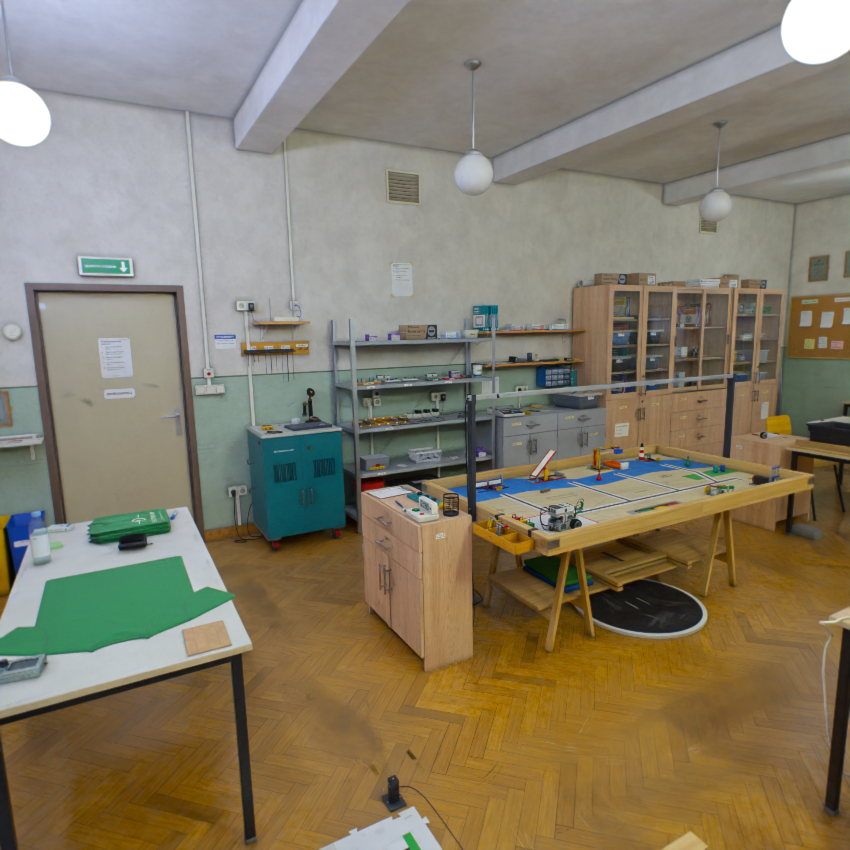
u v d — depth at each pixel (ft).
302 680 9.310
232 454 15.654
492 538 8.929
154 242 14.091
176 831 6.517
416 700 8.748
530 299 19.761
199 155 14.312
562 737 7.895
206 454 15.330
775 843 6.219
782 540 14.938
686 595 11.862
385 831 6.446
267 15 9.870
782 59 10.511
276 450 14.333
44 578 7.665
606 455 13.947
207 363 14.988
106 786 7.190
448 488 11.878
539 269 19.776
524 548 8.527
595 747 7.695
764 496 10.848
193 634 6.123
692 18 10.233
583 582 10.139
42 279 13.113
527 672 9.407
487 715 8.376
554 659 9.762
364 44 9.453
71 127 12.999
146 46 10.843
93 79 12.184
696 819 6.541
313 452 14.801
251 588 12.723
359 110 14.169
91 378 14.143
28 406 13.303
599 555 12.239
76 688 5.244
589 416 19.262
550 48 11.226
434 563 9.272
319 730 8.129
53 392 13.804
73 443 14.142
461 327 18.590
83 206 13.303
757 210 24.953
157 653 5.797
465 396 19.013
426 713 8.446
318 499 15.036
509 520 9.175
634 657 9.775
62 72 11.835
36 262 13.018
